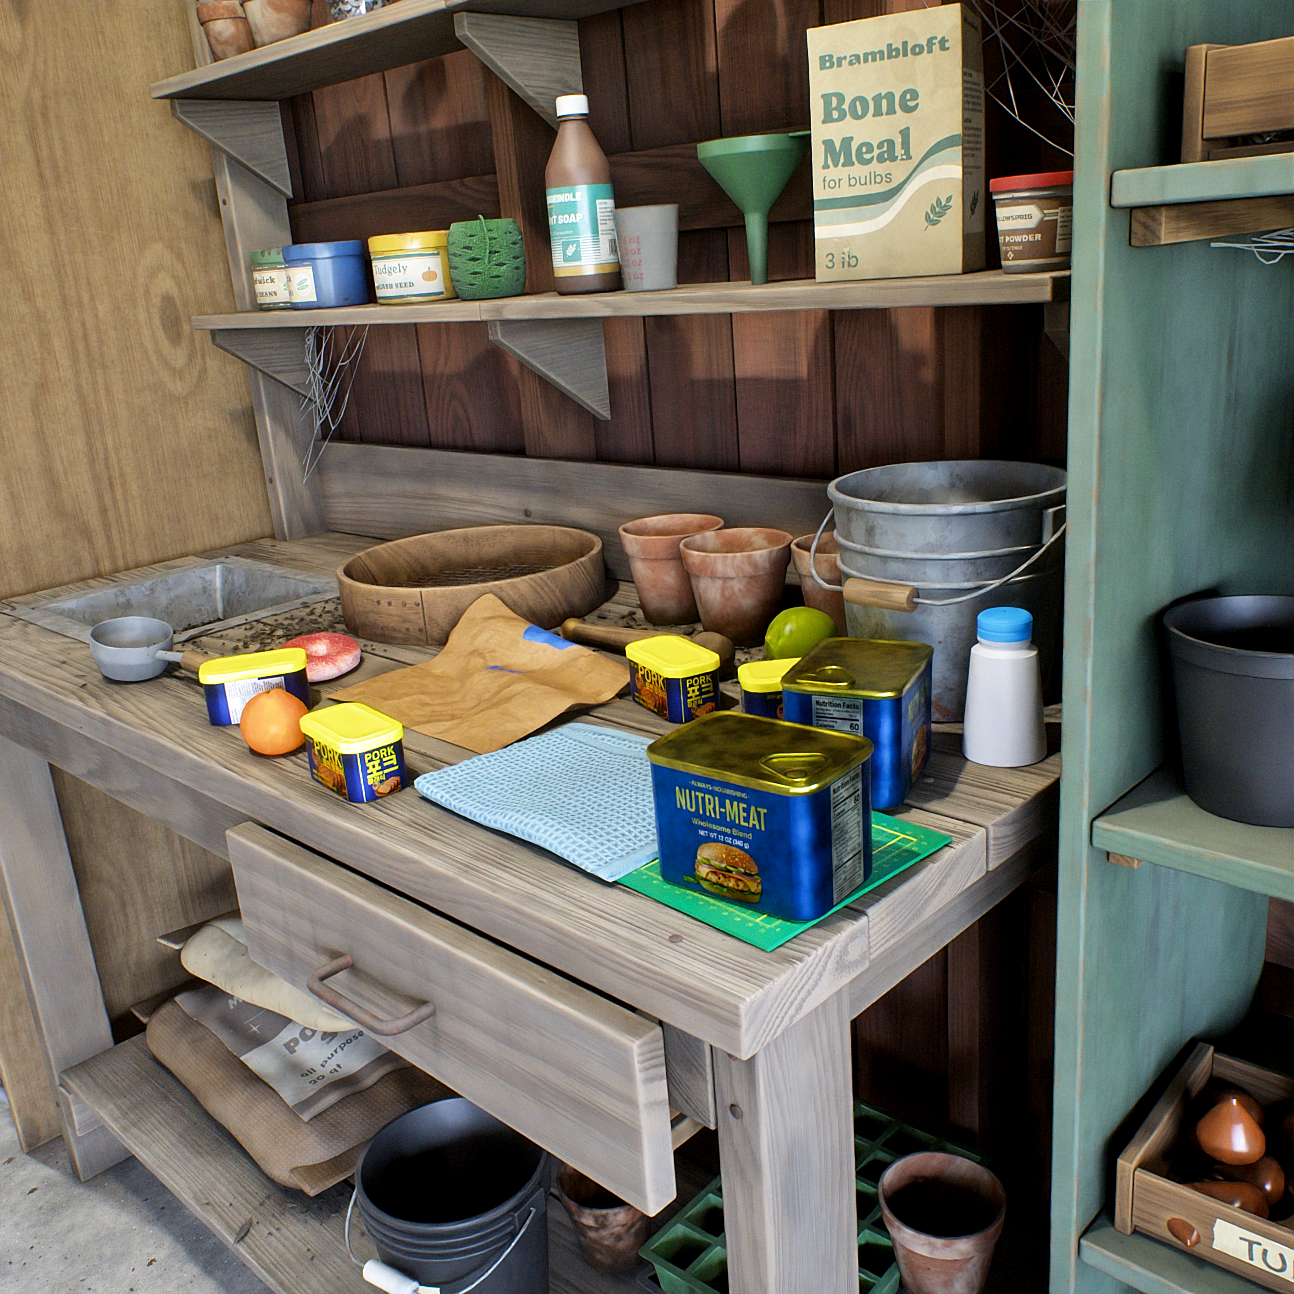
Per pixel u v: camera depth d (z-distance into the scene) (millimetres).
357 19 1338
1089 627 746
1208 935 981
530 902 784
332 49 1418
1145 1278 847
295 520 1931
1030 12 1114
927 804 870
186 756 1085
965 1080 1383
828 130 1043
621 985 729
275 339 1840
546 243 1544
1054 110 1081
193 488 1953
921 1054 1544
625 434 1615
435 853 860
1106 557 744
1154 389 756
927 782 905
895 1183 1158
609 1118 736
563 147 1263
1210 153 683
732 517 1372
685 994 690
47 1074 1930
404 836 889
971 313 1136
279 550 1858
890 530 972
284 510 1915
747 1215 751
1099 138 667
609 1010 732
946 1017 1500
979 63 1010
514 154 1491
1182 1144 944
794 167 1122
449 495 1723
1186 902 934
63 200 1753
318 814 941
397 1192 1360
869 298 992
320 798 966
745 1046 669
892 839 817
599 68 1484
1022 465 1081
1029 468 1076
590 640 1268
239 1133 1549
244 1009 1738
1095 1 650
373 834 896
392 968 877
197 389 1933
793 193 1287
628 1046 704
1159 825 771
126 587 1701
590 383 1456
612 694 1117
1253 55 647
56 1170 1882
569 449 1623
